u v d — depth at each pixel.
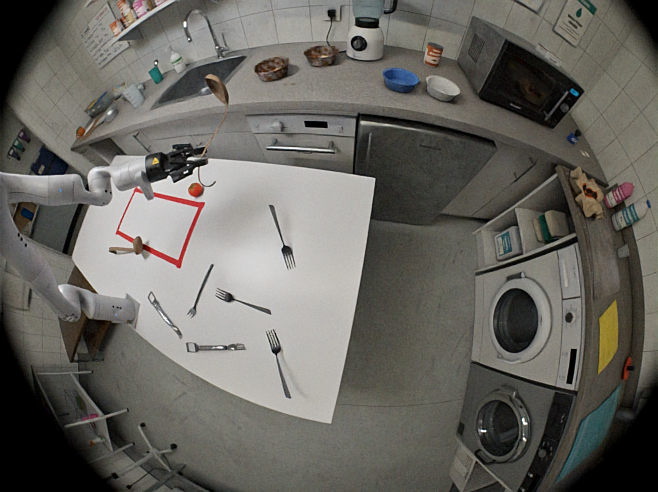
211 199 0.655
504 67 0.459
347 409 0.881
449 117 0.562
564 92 0.393
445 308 1.141
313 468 0.649
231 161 0.725
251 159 0.977
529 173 0.727
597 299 0.302
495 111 0.606
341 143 0.798
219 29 0.712
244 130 0.778
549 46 0.468
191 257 0.565
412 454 0.688
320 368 0.446
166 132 0.770
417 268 1.257
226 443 0.682
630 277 0.292
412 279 1.228
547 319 0.495
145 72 0.844
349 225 0.615
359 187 0.669
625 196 0.335
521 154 0.643
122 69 0.733
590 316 0.295
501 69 0.471
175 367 0.904
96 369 0.659
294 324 0.496
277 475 0.590
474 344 0.988
